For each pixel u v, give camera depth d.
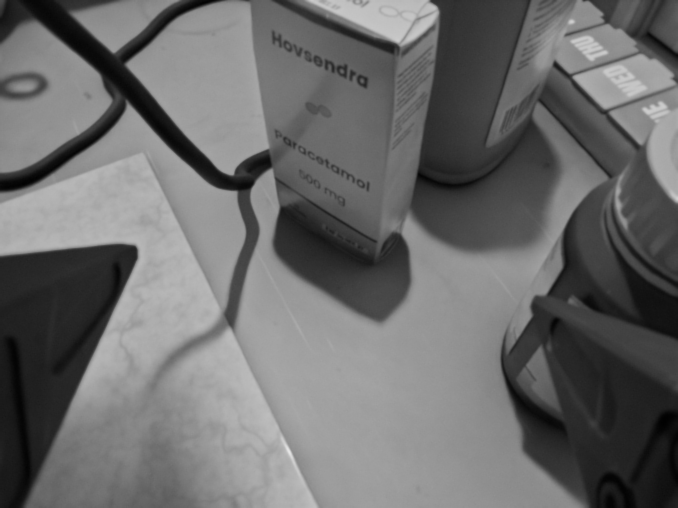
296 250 0.239
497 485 0.188
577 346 0.091
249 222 0.246
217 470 0.183
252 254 0.237
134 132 0.276
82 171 0.261
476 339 0.217
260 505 0.177
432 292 0.228
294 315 0.222
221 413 0.193
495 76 0.204
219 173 0.179
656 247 0.125
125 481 0.181
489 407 0.202
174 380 0.199
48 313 0.070
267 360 0.211
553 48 0.221
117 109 0.278
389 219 0.211
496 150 0.246
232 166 0.264
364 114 0.169
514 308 0.224
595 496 0.079
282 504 0.177
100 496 0.178
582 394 0.088
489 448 0.194
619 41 0.278
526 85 0.220
